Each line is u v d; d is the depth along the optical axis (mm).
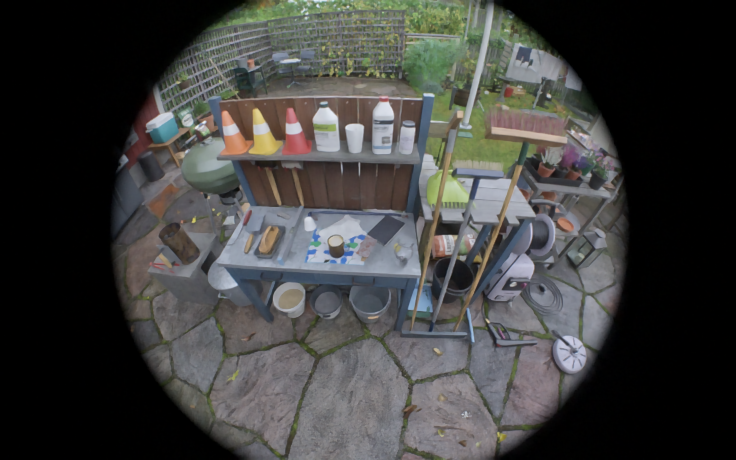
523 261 1569
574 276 1999
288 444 1161
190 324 1647
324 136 960
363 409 1320
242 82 5588
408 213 1391
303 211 1359
